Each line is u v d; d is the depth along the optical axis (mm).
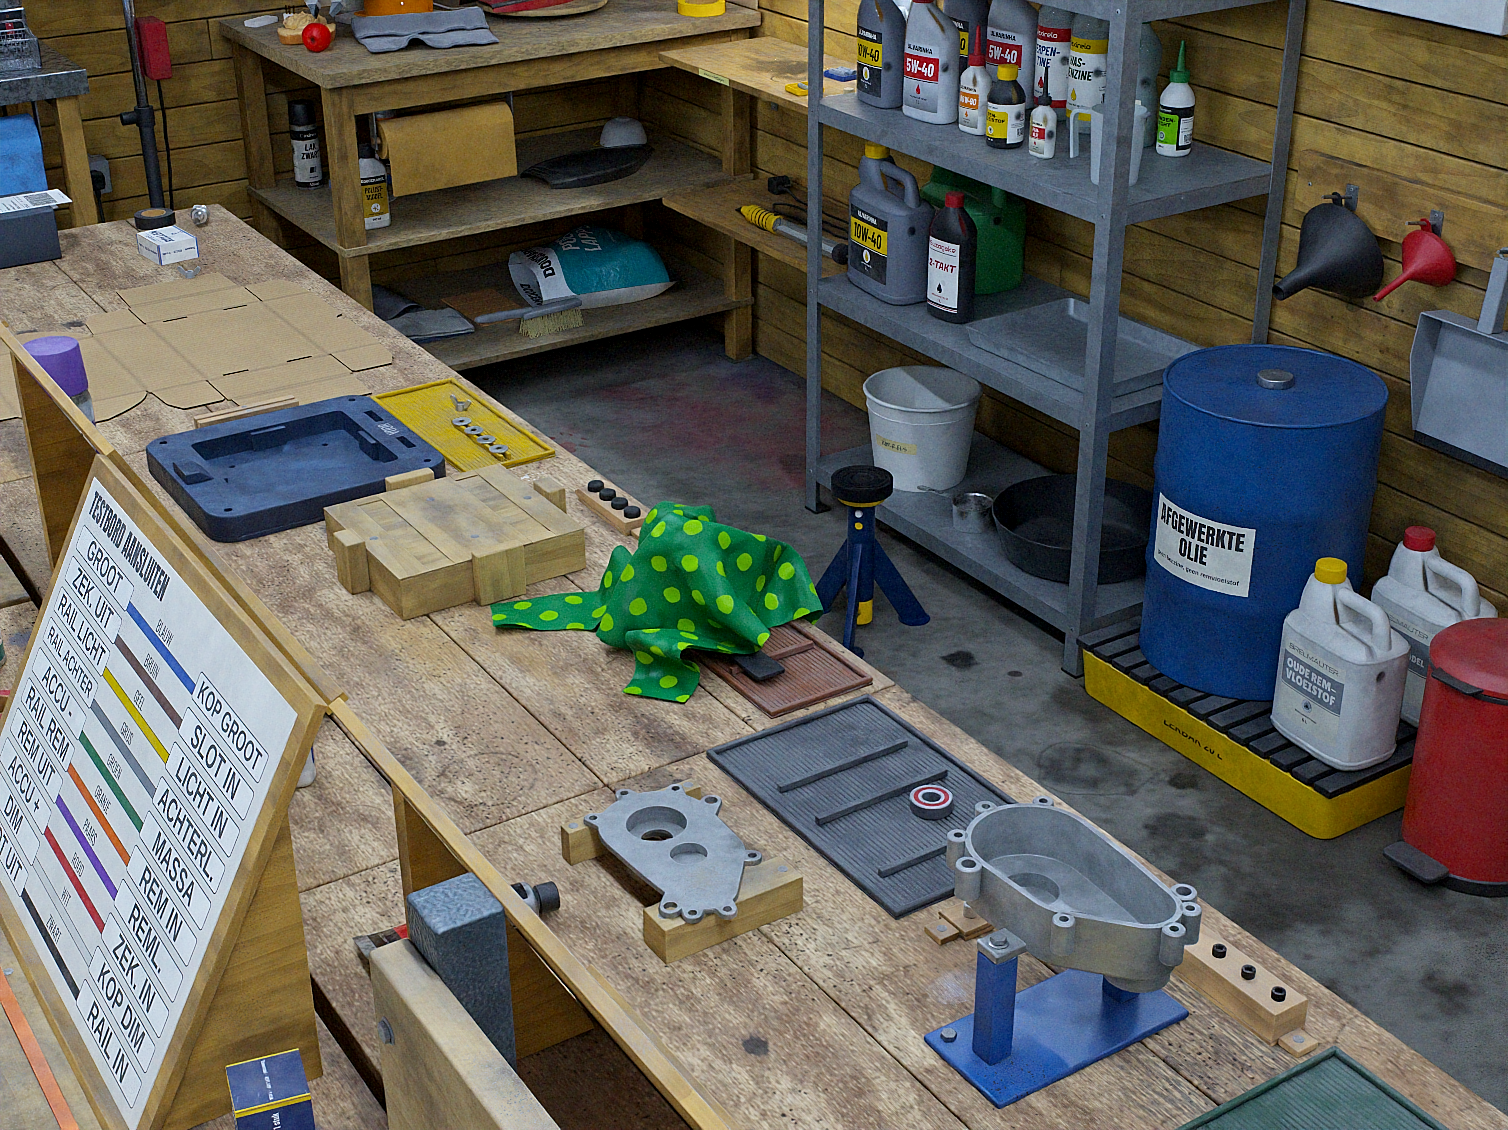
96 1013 1338
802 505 4185
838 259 4108
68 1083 1307
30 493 2176
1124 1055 1347
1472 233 3038
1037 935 1286
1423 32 3048
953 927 1464
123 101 4499
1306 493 3085
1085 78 3491
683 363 4925
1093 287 3227
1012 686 3511
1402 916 2911
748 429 4551
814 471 4107
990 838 1379
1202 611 3223
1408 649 3003
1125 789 3216
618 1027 937
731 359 4935
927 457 3931
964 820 1593
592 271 4779
